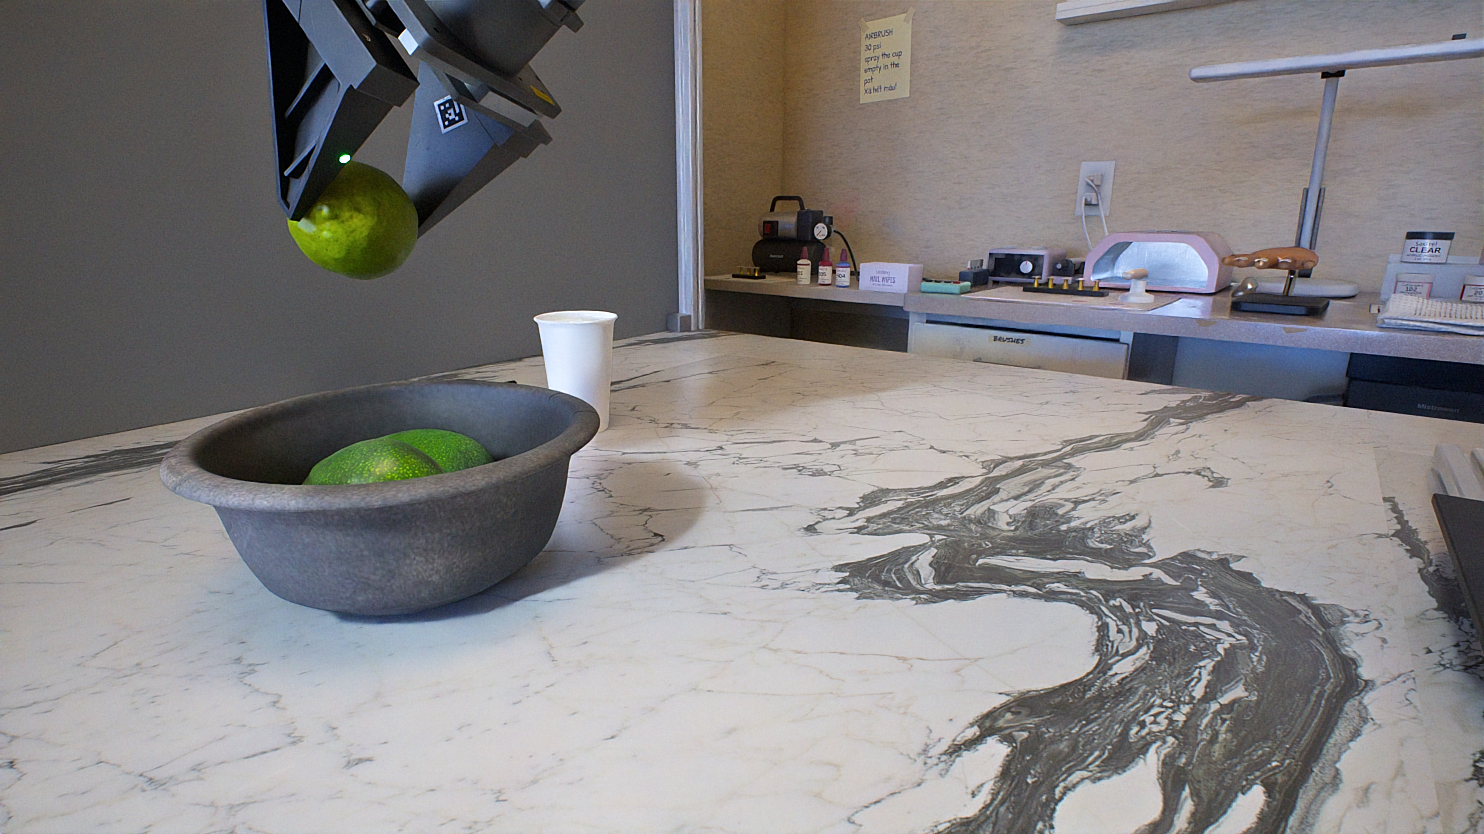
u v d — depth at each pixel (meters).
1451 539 0.353
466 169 0.390
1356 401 1.131
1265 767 0.260
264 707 0.292
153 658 0.324
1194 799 0.246
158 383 0.669
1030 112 1.689
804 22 2.007
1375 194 1.345
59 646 0.333
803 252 1.722
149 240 0.646
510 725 0.281
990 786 0.251
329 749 0.269
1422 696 0.297
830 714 0.287
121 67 0.613
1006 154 1.742
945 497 0.503
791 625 0.349
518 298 0.956
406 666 0.318
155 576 0.396
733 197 2.010
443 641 0.336
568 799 0.246
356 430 0.438
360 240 0.349
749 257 2.106
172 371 0.675
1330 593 0.377
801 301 2.172
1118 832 0.233
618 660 0.322
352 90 0.297
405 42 0.299
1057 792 0.249
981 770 0.258
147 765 0.262
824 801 0.245
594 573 0.399
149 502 0.497
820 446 0.612
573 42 0.957
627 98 1.044
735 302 2.019
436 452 0.396
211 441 0.358
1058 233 1.704
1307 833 0.232
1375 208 1.349
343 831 0.234
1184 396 0.773
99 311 0.628
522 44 0.333
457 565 0.330
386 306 0.822
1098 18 1.543
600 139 1.018
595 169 1.020
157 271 0.654
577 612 0.360
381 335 0.823
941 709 0.290
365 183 0.350
